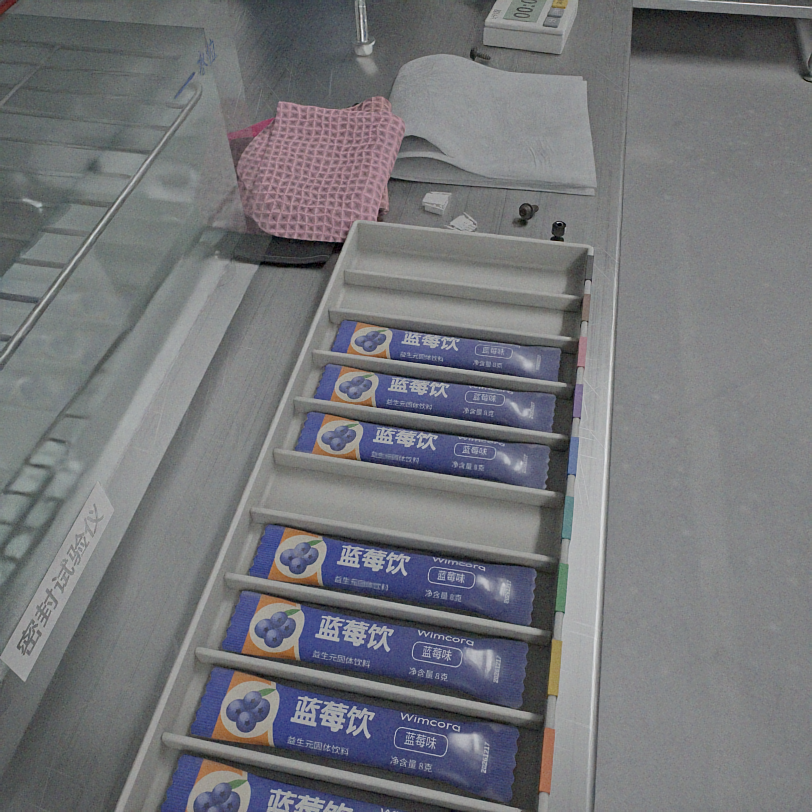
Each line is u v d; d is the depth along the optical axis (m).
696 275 1.695
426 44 0.659
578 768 0.288
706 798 1.028
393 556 0.332
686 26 2.453
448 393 0.388
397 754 0.280
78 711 0.306
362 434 0.375
